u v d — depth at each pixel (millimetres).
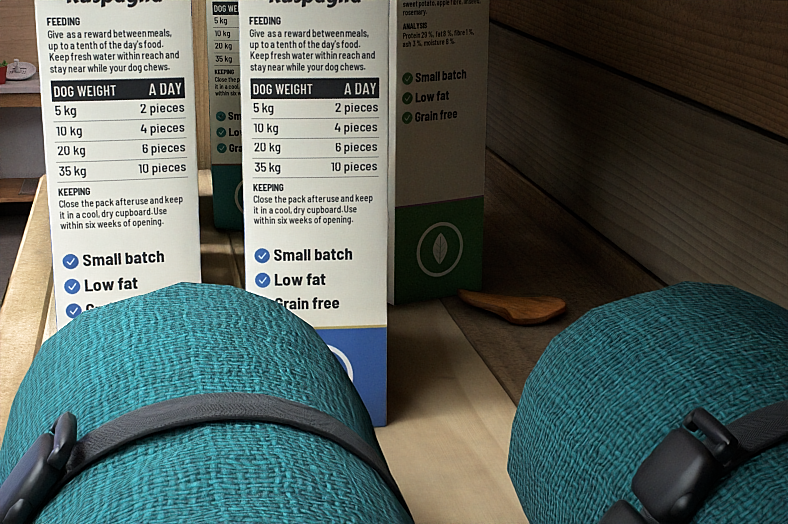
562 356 497
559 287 878
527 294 863
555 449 469
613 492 427
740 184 689
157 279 621
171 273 622
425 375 721
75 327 492
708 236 731
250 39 594
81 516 344
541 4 1014
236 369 425
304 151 609
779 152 645
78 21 582
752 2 666
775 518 355
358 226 622
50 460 372
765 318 474
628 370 460
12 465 436
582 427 458
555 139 995
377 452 432
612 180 877
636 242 839
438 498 579
